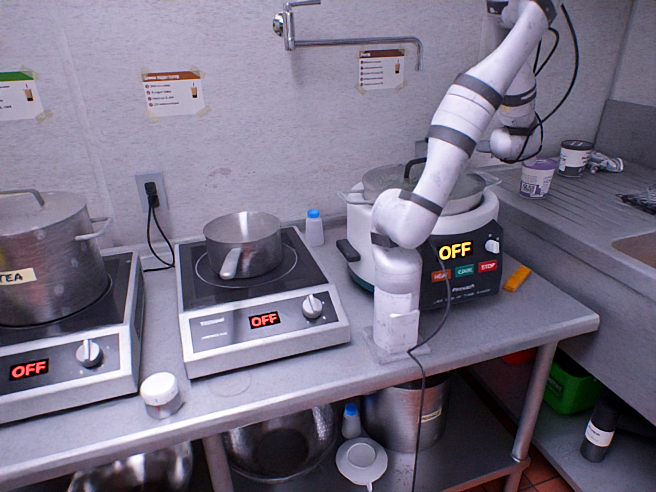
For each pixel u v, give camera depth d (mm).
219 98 1260
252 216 1127
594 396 1473
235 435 1367
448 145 753
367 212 1025
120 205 1302
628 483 1265
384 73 1377
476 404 1510
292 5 1158
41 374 797
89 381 800
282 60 1269
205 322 897
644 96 1570
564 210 1264
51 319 882
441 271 972
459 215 992
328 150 1432
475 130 753
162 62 1176
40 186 1213
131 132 1226
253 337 890
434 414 1288
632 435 1408
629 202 1276
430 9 1338
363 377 882
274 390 854
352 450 1290
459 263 985
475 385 1888
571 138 1729
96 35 1105
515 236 1311
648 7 1506
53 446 752
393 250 862
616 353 1045
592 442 1298
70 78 1126
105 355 832
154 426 784
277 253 1044
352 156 1468
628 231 1118
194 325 890
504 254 1319
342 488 1251
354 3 1263
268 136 1351
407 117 1469
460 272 988
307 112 1357
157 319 1070
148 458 1307
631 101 1618
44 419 804
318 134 1398
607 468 1308
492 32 802
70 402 803
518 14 729
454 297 1014
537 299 1106
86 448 748
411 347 930
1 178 1175
